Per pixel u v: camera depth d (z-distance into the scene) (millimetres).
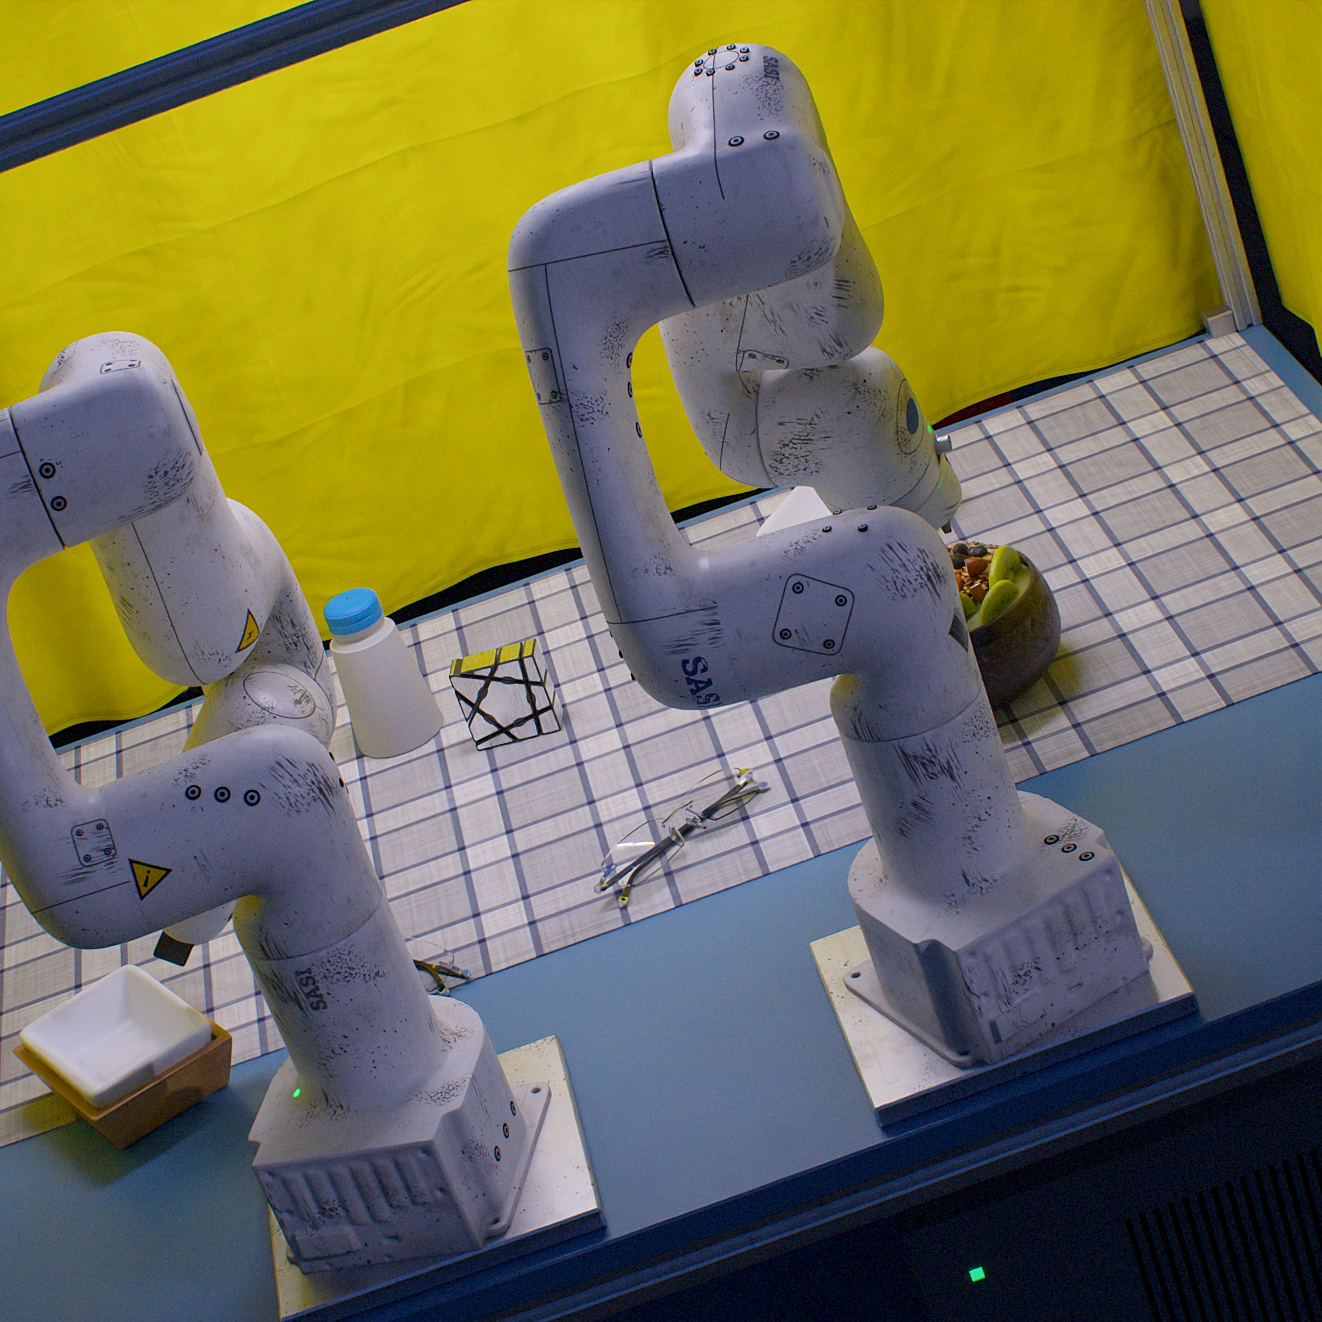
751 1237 1786
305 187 2371
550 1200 1776
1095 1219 2175
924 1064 1779
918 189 2441
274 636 1929
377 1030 1752
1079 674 2116
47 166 2338
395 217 2402
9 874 1703
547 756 2241
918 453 1933
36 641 2490
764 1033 1877
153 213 2363
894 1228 2382
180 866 1688
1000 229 2470
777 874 2022
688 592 1708
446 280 2431
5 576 1715
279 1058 2013
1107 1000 1778
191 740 1887
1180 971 1779
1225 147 4916
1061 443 2413
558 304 1690
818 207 1679
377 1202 1749
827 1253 2567
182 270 2381
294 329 2409
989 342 2504
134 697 2490
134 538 1811
